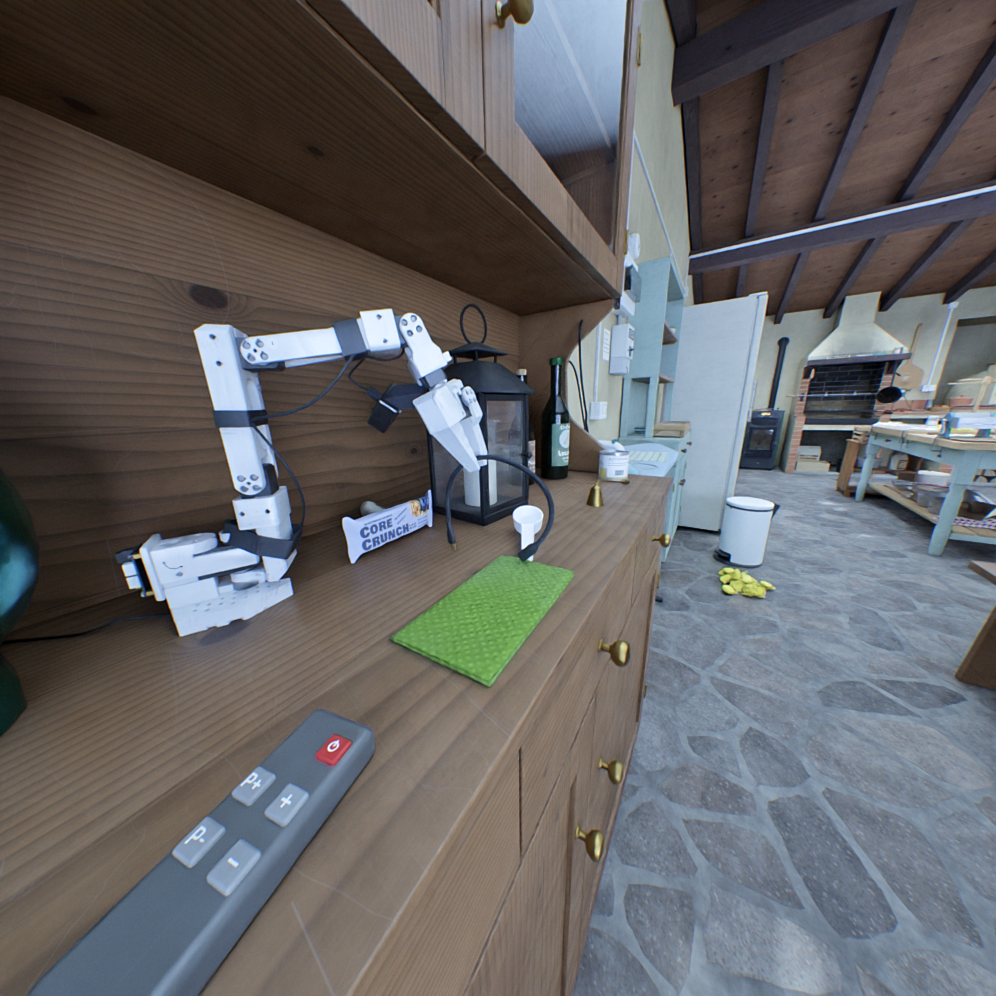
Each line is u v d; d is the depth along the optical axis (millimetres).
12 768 185
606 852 744
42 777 180
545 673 242
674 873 793
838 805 918
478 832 194
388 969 125
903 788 954
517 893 267
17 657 271
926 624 1638
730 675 1362
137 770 182
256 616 317
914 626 1627
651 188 2006
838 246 3749
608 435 1947
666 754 1062
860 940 690
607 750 618
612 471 827
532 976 370
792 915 725
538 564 394
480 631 279
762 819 893
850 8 1726
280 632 294
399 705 218
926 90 2306
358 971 115
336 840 151
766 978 646
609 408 1894
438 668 249
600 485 798
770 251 3473
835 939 692
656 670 1397
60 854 148
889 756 1041
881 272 4081
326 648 272
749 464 5433
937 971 649
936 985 634
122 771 182
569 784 369
